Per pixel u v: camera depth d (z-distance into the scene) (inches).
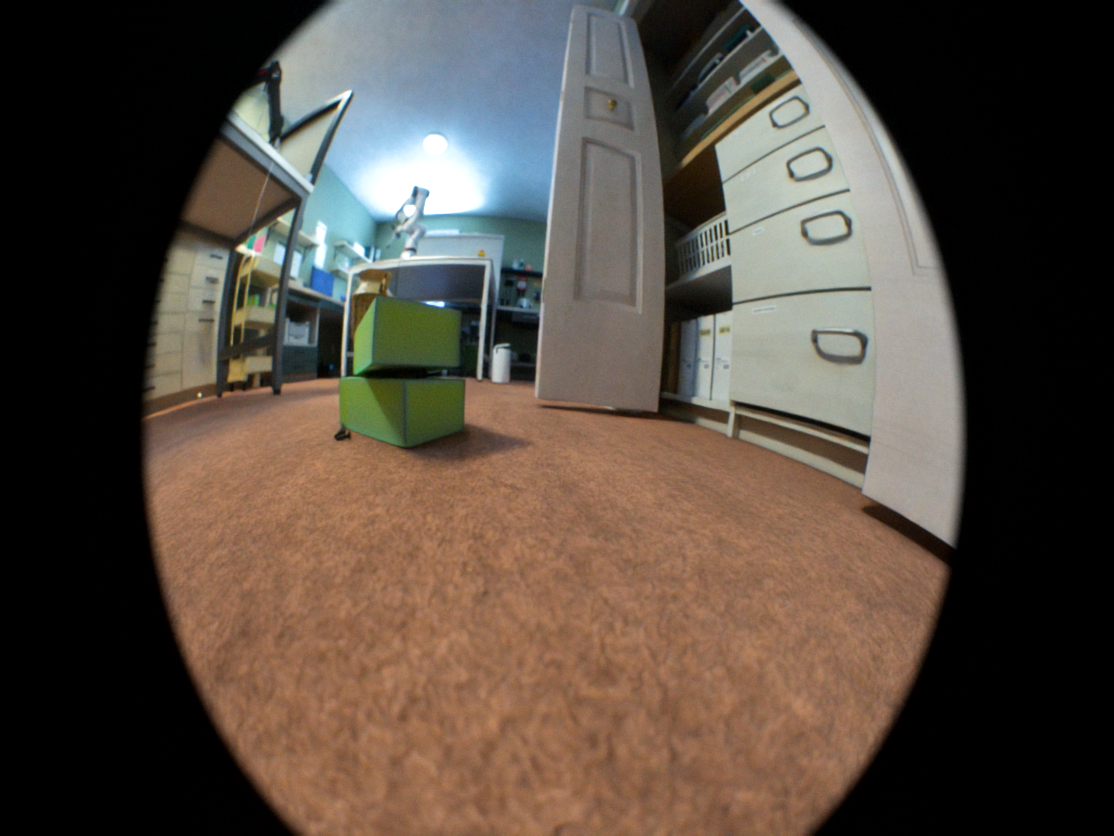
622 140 21.35
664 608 3.23
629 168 22.33
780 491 7.86
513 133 70.32
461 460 8.75
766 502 6.87
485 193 112.61
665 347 35.55
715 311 35.01
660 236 24.11
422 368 10.82
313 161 15.21
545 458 10.14
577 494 7.19
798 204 8.92
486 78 41.21
